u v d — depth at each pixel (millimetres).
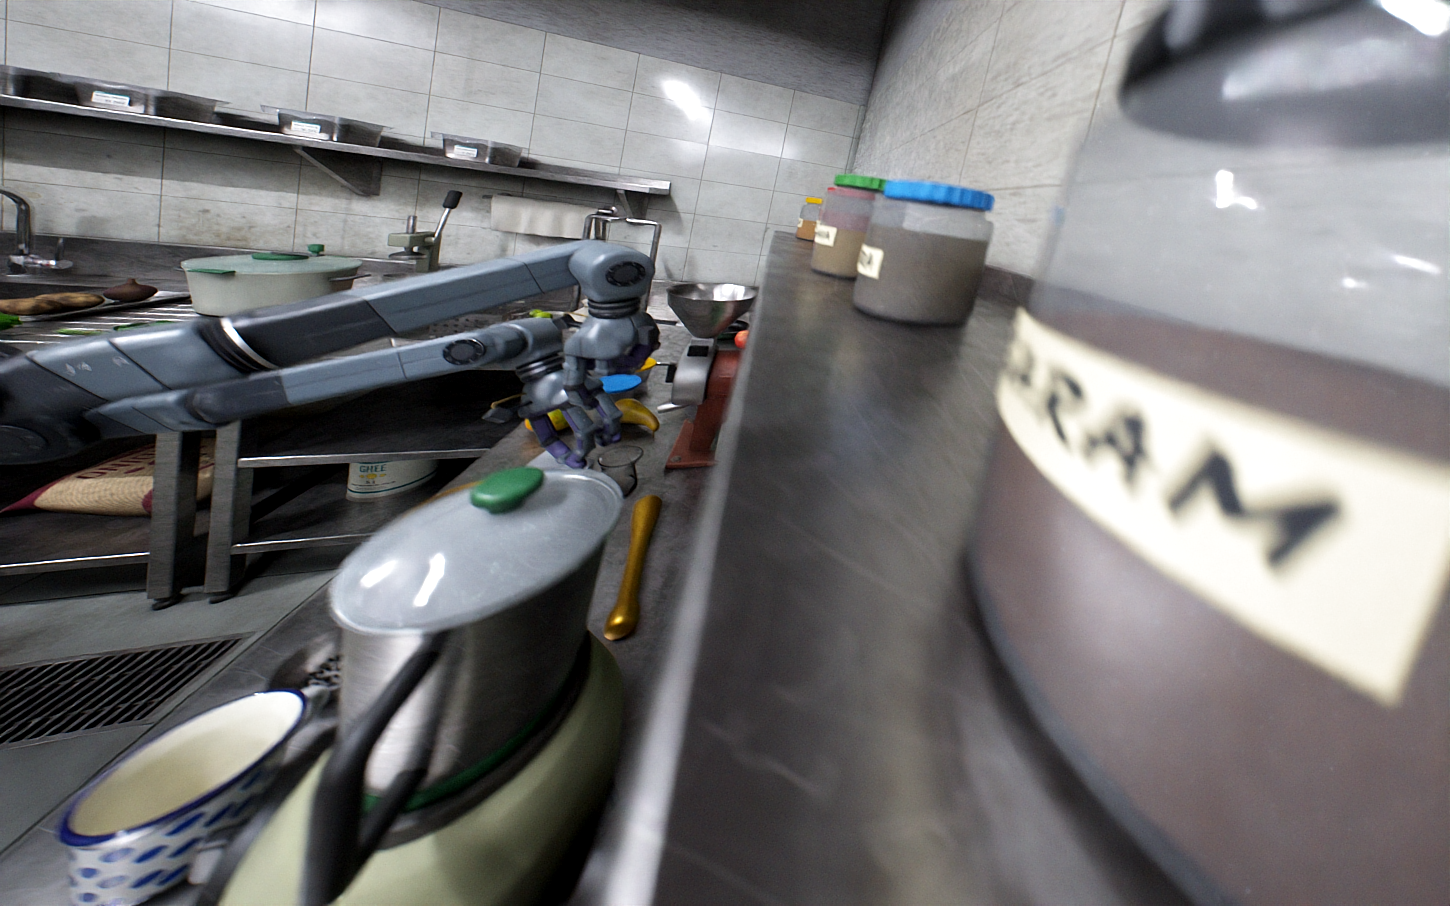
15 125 1162
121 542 942
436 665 221
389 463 1147
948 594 77
